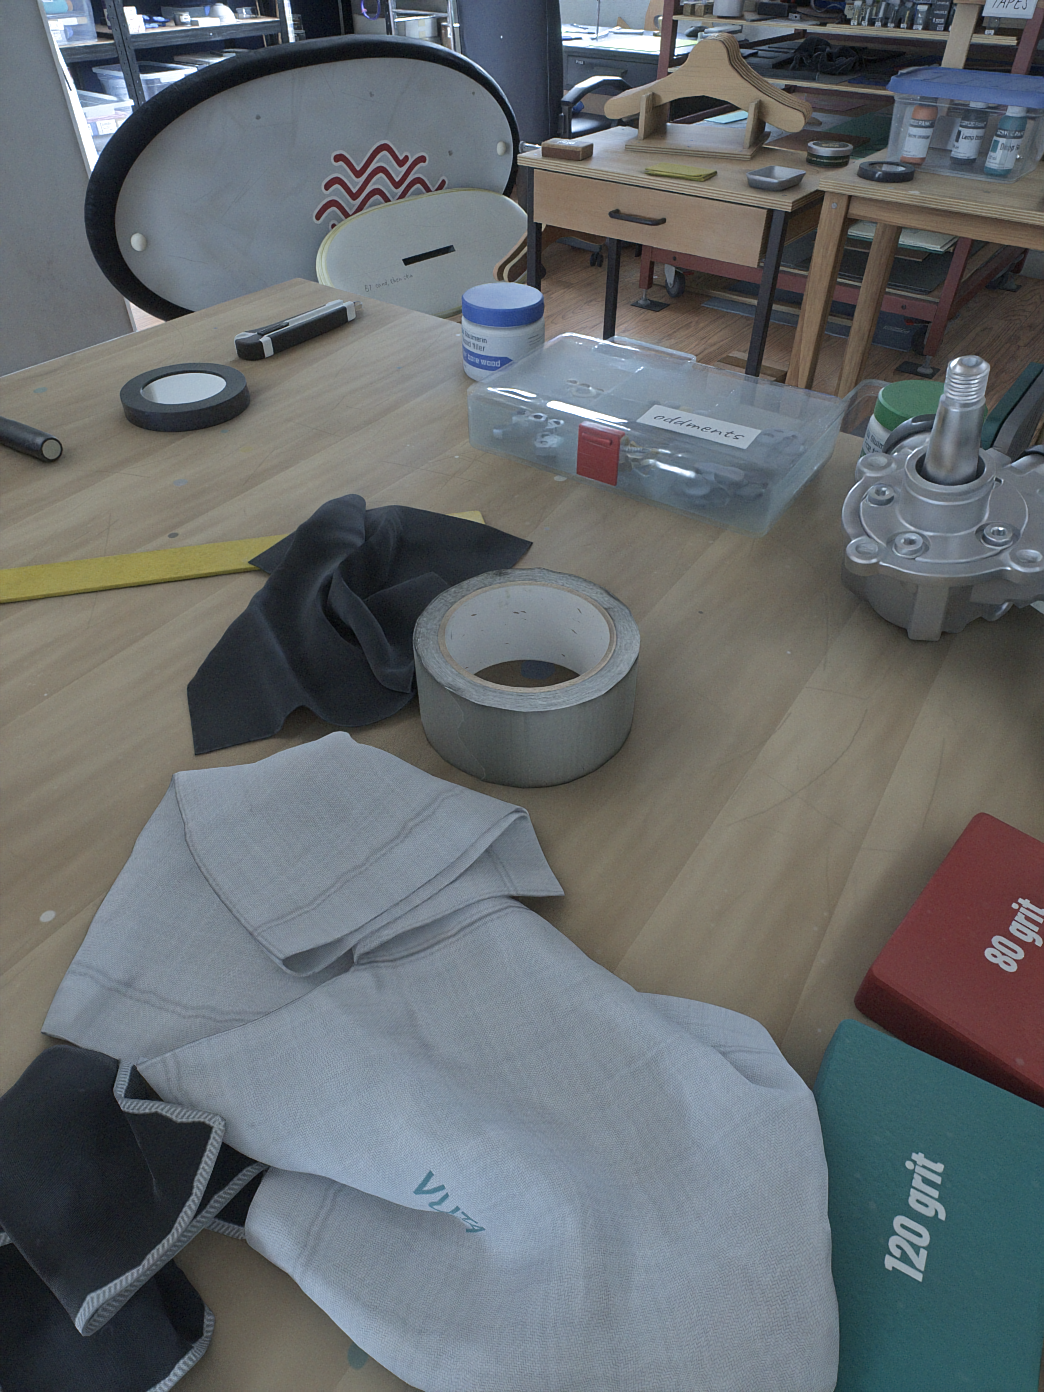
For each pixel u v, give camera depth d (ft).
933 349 9.275
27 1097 0.872
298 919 1.056
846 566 1.446
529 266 6.499
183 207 6.162
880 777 1.303
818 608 1.615
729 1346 0.702
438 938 1.062
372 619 1.435
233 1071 0.887
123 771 1.302
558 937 1.032
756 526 1.826
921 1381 0.705
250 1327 0.796
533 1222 0.791
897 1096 0.874
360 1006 0.954
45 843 1.202
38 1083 0.884
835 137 9.278
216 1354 0.781
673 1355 0.706
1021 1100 0.873
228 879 1.103
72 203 8.402
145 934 1.078
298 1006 0.952
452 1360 0.730
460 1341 0.741
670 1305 0.734
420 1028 0.958
